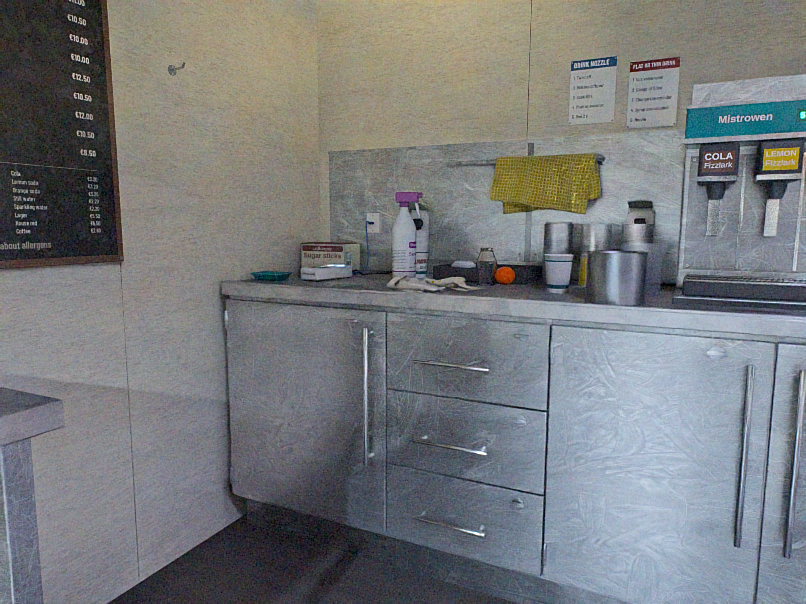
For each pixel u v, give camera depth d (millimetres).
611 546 1507
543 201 2032
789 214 1532
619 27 1940
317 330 1838
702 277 1554
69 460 1583
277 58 2236
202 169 1935
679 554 1436
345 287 1844
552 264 1710
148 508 1828
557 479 1549
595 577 1536
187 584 1806
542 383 1536
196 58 1885
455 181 2255
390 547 1899
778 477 1322
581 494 1526
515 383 1569
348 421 1827
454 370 1645
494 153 2174
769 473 1329
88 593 1662
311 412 1887
